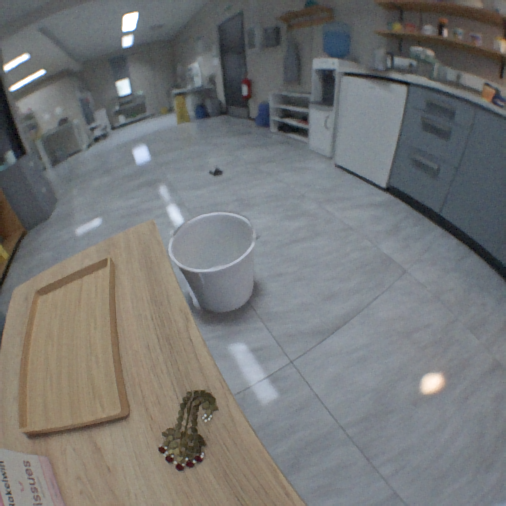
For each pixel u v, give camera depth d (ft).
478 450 0.992
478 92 2.365
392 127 3.752
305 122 7.274
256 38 7.166
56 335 1.057
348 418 1.755
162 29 12.065
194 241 2.879
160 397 0.867
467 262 3.056
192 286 2.444
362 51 4.368
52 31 4.467
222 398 0.873
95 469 0.548
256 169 5.952
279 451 1.597
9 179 3.758
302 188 5.022
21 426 0.537
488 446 0.955
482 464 0.831
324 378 2.108
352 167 5.371
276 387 2.088
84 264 1.554
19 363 0.796
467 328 2.178
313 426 1.750
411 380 1.904
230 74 11.092
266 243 3.694
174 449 0.691
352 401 1.879
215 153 7.290
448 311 2.440
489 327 2.077
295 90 7.746
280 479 0.597
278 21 5.927
